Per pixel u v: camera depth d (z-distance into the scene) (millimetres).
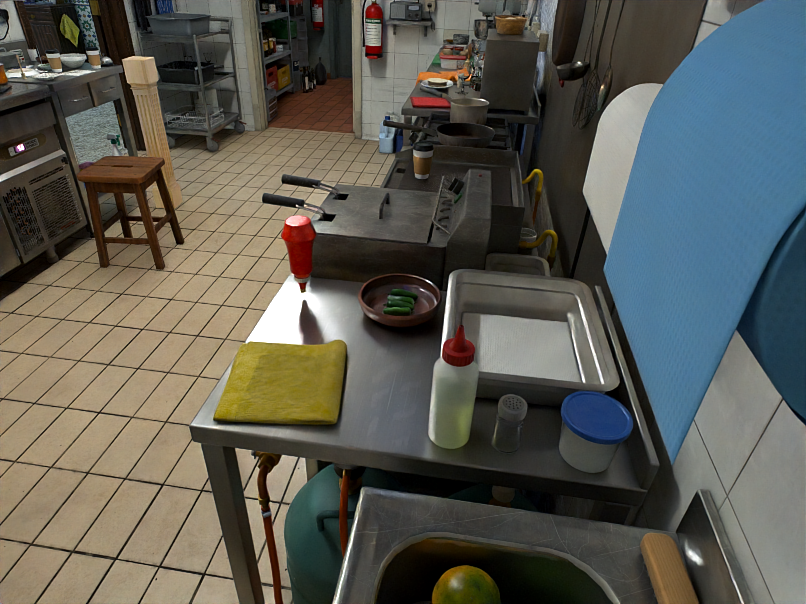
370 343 935
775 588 467
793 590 444
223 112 4928
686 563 606
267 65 5954
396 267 1136
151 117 3193
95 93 2966
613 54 1249
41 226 2668
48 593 1387
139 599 1382
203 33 4274
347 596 563
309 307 1025
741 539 526
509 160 1815
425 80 2882
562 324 998
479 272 1030
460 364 665
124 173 2593
